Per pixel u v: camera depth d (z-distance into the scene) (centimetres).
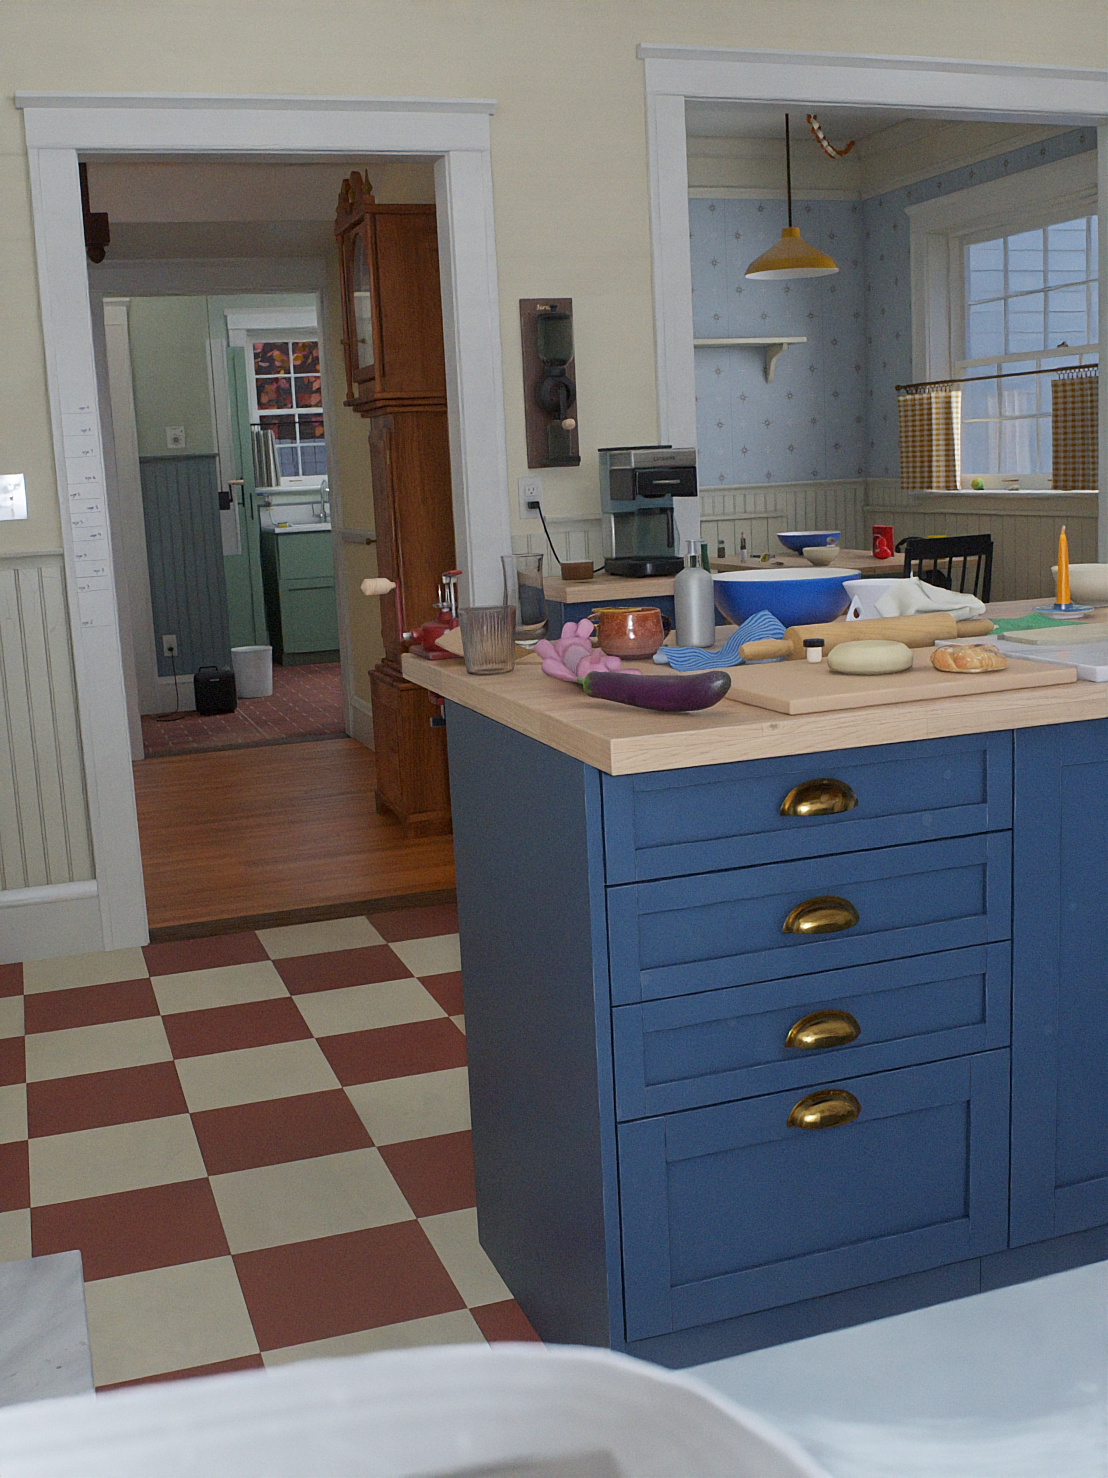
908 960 193.2
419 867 484.1
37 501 391.9
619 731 170.8
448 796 524.2
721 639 252.1
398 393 497.0
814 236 769.9
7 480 388.3
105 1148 288.0
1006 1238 205.0
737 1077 187.8
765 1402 48.0
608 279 431.7
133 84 384.2
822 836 186.6
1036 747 194.7
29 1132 296.6
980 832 195.3
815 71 440.2
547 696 199.3
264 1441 16.2
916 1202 200.2
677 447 443.7
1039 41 464.1
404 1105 301.9
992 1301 53.0
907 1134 198.1
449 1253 243.3
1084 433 613.8
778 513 781.9
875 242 767.4
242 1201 264.2
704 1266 191.2
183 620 838.2
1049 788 196.3
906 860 190.9
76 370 388.5
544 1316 214.1
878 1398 47.9
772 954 186.8
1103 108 472.4
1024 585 679.8
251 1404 16.9
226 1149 285.4
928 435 720.4
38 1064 332.1
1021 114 466.9
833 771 186.6
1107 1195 209.6
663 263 434.2
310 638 1017.5
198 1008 363.6
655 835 180.3
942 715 179.0
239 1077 320.1
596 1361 17.5
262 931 423.5
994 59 460.1
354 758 676.3
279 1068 324.0
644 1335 189.0
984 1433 45.8
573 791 179.4
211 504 834.0
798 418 781.7
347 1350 217.0
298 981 379.9
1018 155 652.9
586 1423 16.3
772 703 178.8
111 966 398.6
